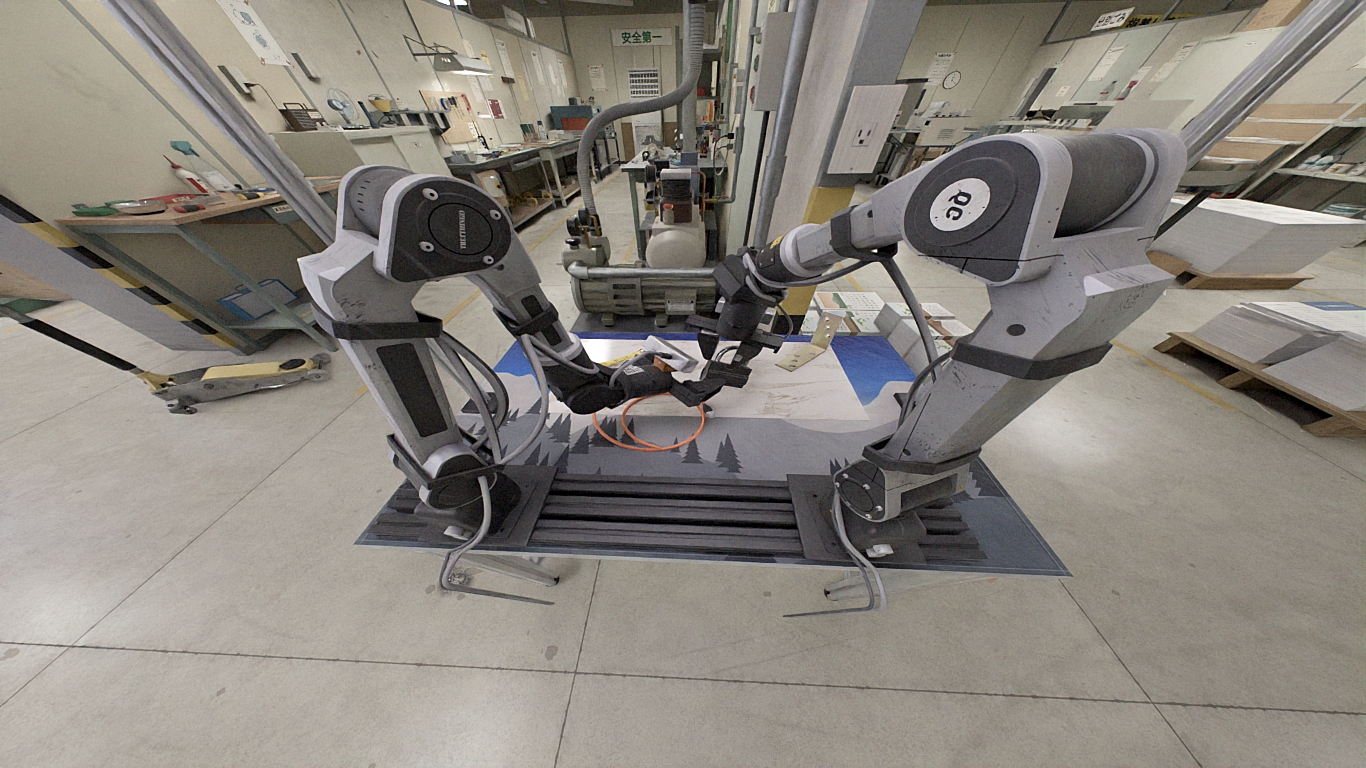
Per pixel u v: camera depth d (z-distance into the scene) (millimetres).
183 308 1659
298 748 728
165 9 1575
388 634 884
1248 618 885
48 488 1246
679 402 617
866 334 1461
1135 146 145
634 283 1089
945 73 6581
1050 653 835
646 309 1196
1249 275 2322
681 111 3936
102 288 1589
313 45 2181
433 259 192
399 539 428
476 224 195
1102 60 5241
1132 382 1626
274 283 1924
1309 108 3427
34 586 986
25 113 1256
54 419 1529
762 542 392
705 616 905
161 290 1589
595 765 703
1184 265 2084
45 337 2100
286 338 2051
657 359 475
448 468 292
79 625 909
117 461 1339
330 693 796
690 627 887
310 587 974
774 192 755
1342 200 3260
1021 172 136
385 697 789
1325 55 3372
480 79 3846
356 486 1234
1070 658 827
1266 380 1474
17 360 1905
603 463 515
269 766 708
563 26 6223
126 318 1753
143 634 891
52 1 1301
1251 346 1567
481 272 214
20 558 1049
